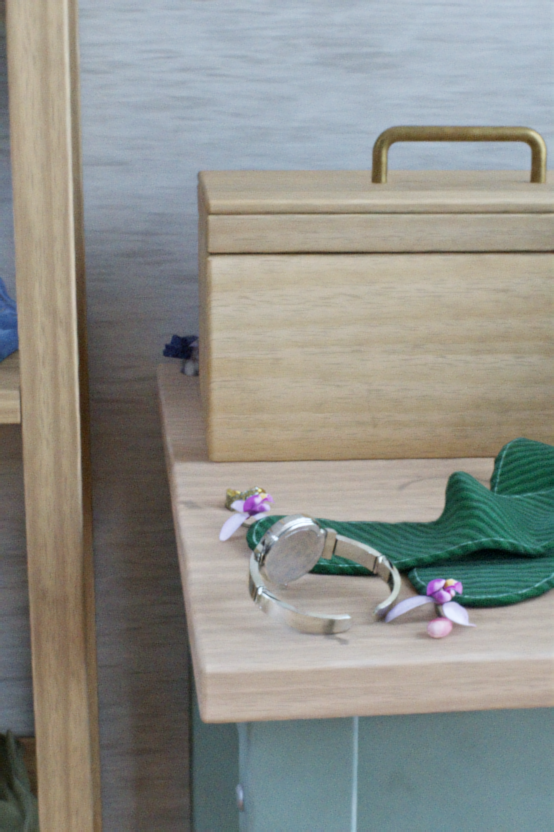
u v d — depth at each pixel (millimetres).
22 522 1079
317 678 537
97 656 1112
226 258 771
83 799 812
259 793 568
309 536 599
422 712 546
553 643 554
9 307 875
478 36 1027
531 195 796
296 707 539
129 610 1106
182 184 1029
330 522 681
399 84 1029
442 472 782
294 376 789
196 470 784
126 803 1147
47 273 736
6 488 1071
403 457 806
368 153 1039
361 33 1017
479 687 545
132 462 1077
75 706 798
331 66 1021
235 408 791
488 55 1031
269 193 800
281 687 536
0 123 1004
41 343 745
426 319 787
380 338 788
